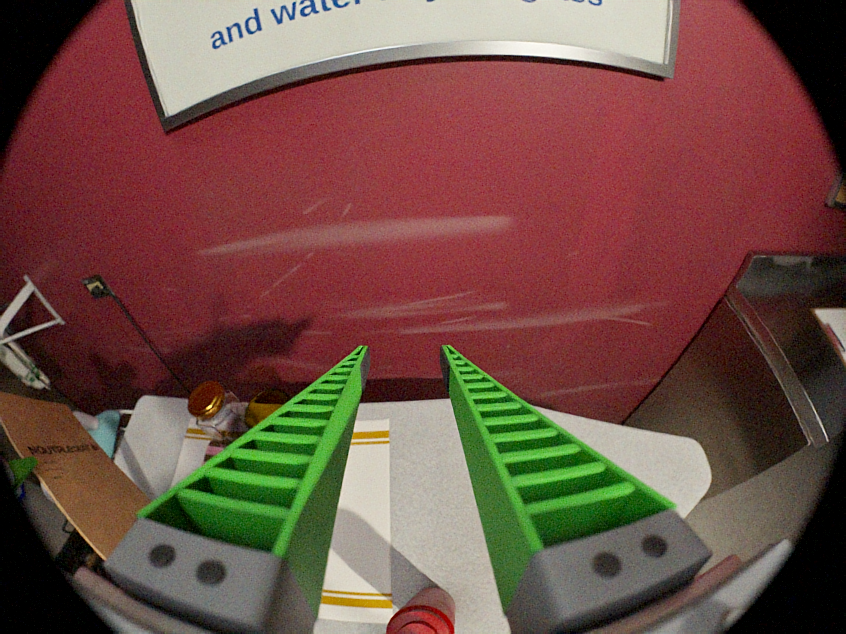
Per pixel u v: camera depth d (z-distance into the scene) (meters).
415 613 0.165
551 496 0.053
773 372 0.388
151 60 0.227
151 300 0.552
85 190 0.343
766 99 0.233
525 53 0.266
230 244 0.465
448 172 0.397
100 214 0.384
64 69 0.182
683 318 0.625
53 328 0.630
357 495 0.383
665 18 0.201
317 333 0.633
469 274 0.526
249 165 0.372
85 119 0.256
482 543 0.323
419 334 0.638
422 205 0.433
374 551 0.327
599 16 0.223
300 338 0.644
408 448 0.429
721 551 0.659
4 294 0.493
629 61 0.252
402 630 0.150
